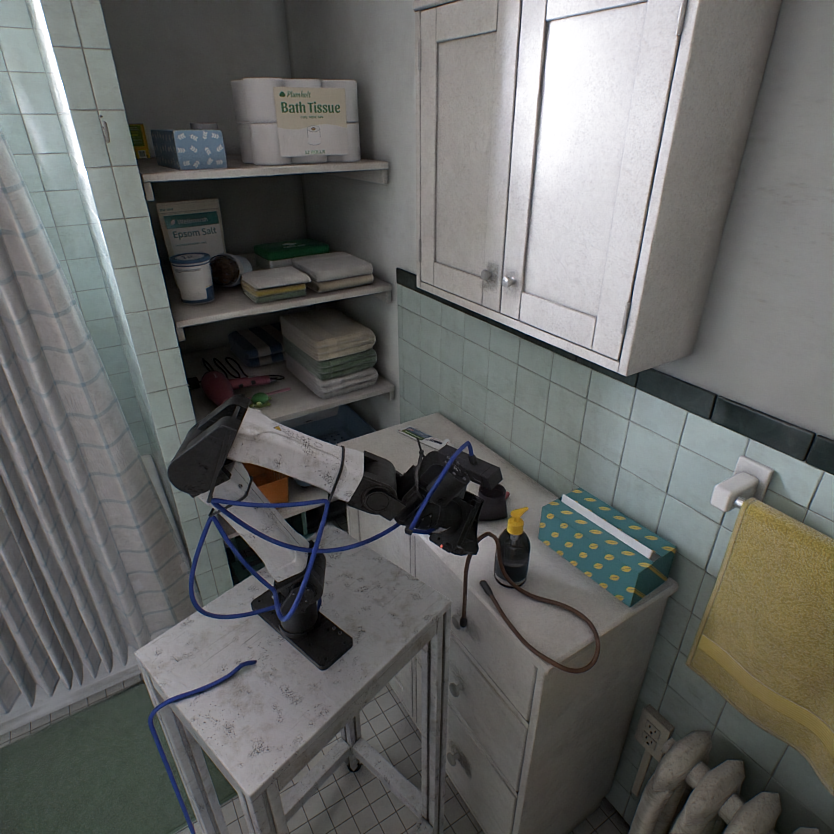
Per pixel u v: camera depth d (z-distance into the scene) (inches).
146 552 62.76
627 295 31.82
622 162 29.89
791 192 29.24
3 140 44.38
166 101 72.34
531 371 50.64
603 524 41.42
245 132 59.57
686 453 38.66
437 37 40.08
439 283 48.16
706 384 36.26
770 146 29.52
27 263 47.06
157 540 63.79
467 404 61.17
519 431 54.38
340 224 77.67
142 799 57.98
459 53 38.88
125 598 62.35
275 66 77.45
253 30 74.31
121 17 66.55
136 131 67.63
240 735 30.09
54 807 57.36
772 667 33.26
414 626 36.48
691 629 42.34
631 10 27.53
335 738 63.81
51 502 55.97
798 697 32.71
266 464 29.30
